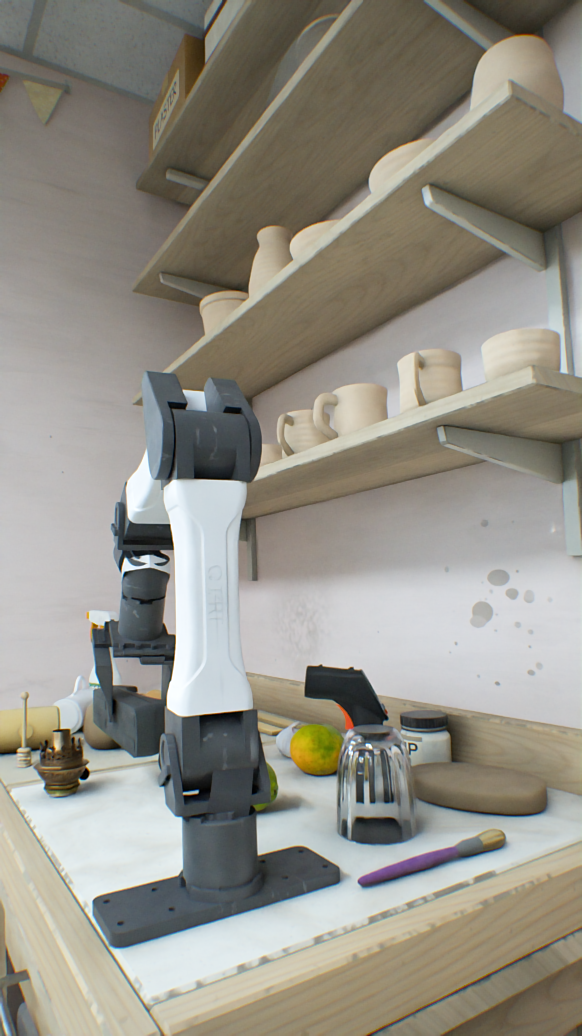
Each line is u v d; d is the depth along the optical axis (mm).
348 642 1197
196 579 538
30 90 1496
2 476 1393
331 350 1226
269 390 1468
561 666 817
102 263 1560
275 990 402
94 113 1585
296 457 901
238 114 1343
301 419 1034
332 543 1247
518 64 670
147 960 433
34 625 1399
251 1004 392
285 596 1390
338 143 1056
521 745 821
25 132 1488
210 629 536
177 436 539
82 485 1484
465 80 928
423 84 934
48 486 1443
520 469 766
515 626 879
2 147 1457
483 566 929
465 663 954
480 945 497
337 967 427
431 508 1022
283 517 1404
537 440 783
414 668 1046
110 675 791
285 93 949
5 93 1471
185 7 1388
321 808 738
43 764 805
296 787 823
